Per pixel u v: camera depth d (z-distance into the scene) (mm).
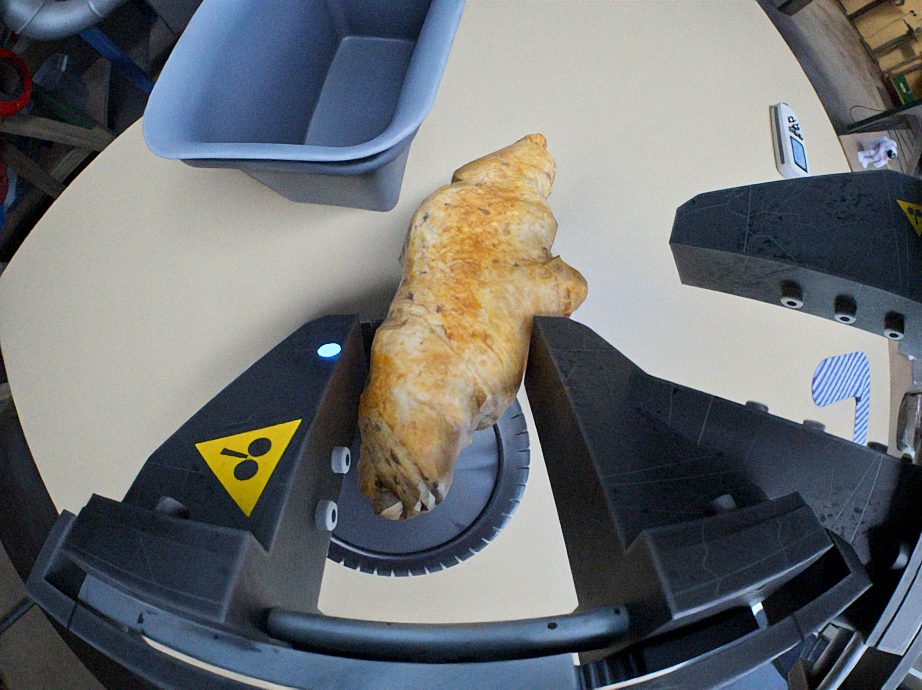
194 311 230
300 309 241
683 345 279
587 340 92
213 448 54
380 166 126
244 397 67
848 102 1323
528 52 246
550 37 247
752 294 75
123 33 776
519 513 270
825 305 58
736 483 52
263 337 239
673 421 65
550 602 281
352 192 192
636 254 268
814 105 295
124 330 221
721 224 66
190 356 232
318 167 119
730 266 69
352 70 227
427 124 242
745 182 280
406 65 232
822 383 307
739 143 277
